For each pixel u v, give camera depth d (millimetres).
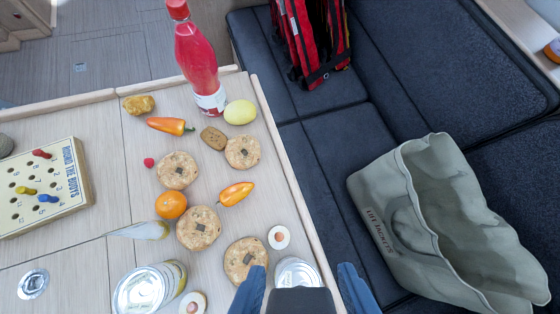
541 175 525
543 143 509
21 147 502
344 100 965
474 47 588
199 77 429
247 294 123
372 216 702
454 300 498
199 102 513
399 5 756
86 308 402
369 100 1029
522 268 495
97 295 411
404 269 619
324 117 920
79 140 516
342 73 1013
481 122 618
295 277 358
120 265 432
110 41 1537
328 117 920
